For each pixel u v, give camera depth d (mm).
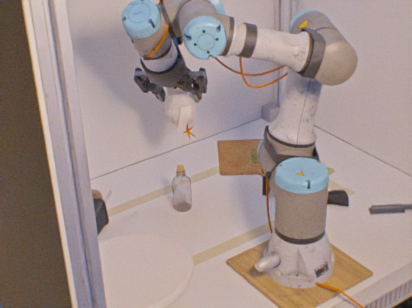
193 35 1047
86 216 845
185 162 1671
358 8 1555
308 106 1250
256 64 1773
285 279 1253
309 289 1250
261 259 1243
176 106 1394
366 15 1542
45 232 887
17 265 1073
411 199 1501
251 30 1087
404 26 1464
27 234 964
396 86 1534
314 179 1176
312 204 1191
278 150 1284
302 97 1240
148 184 1593
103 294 910
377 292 1257
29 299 1077
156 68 1250
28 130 812
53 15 723
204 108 1732
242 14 1684
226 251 1370
